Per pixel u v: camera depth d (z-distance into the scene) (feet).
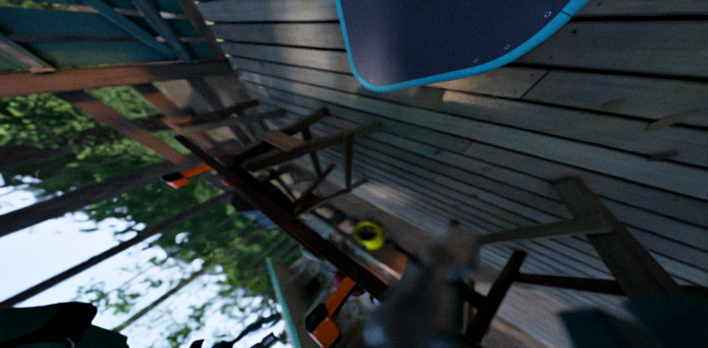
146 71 3.019
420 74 1.137
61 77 2.467
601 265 2.278
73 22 2.333
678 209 1.412
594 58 1.089
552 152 1.611
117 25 2.589
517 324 6.657
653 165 1.301
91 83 2.682
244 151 1.855
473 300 2.533
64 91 2.560
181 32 3.098
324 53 2.216
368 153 3.423
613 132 1.289
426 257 0.182
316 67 2.476
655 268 0.992
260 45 2.803
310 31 2.089
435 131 2.168
